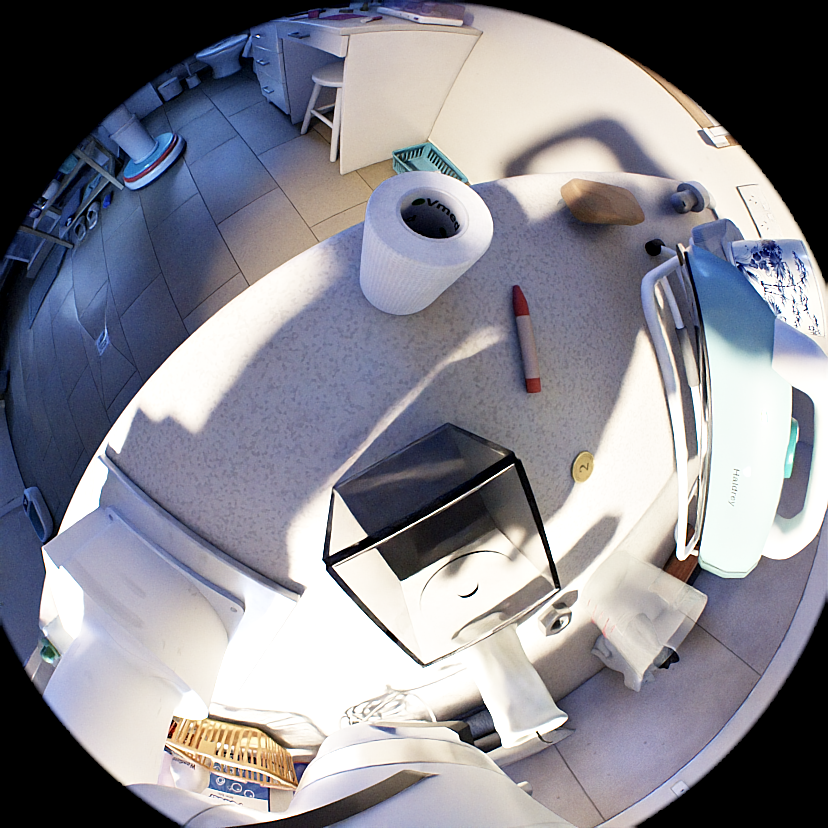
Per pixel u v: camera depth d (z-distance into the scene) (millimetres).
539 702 119
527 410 178
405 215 91
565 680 283
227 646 159
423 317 156
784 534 63
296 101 517
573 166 443
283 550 168
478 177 782
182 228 729
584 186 120
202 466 148
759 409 75
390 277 97
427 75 327
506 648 174
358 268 144
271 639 169
